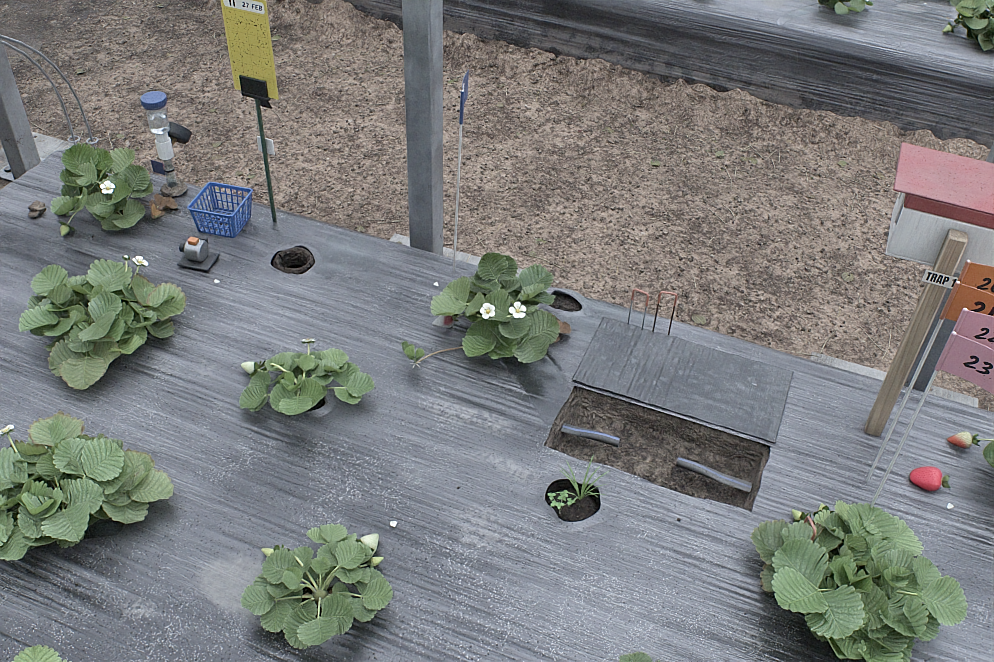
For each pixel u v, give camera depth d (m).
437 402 1.701
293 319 1.847
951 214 1.401
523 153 2.845
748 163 2.863
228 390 1.705
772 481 1.595
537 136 2.917
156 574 1.421
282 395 1.623
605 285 2.416
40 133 2.846
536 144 2.886
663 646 1.366
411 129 2.018
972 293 1.315
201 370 1.735
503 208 2.638
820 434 1.678
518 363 1.782
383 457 1.603
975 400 2.166
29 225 2.036
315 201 2.639
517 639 1.367
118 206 2.030
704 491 1.647
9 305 1.844
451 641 1.361
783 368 1.797
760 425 1.683
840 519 1.477
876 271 2.499
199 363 1.749
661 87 3.079
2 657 1.314
